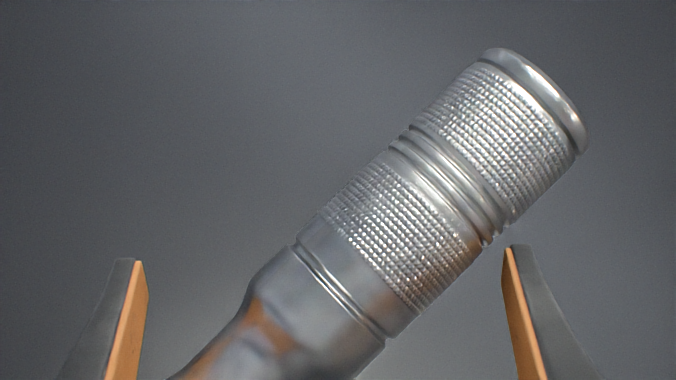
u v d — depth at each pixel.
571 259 0.455
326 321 0.164
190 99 0.494
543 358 0.155
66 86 0.494
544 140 0.168
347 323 0.165
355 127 0.490
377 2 0.538
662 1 0.549
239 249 0.448
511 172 0.168
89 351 0.158
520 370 0.167
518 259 0.175
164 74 0.502
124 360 0.162
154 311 0.429
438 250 0.167
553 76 0.516
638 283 0.451
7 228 0.448
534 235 0.461
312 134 0.486
